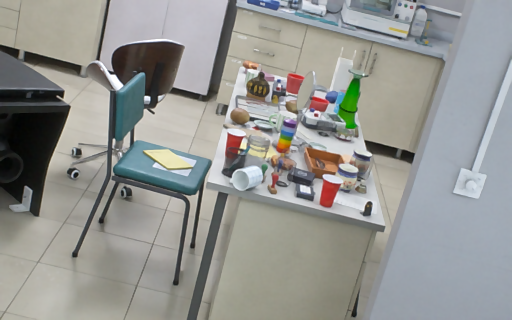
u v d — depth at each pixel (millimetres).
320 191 3420
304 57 6514
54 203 4489
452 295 2858
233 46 6512
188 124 6304
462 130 2675
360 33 6413
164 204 4827
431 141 2690
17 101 4018
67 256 3991
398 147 6709
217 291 3385
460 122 2667
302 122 4268
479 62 2604
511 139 2677
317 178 3558
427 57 6472
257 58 6533
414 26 6862
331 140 4128
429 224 2780
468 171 2707
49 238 4114
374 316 2896
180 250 3933
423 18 6850
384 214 5552
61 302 3610
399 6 6515
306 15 6490
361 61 6471
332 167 3735
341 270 3331
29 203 4315
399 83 6546
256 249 3319
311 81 3830
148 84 4658
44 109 4068
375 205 3419
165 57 4632
